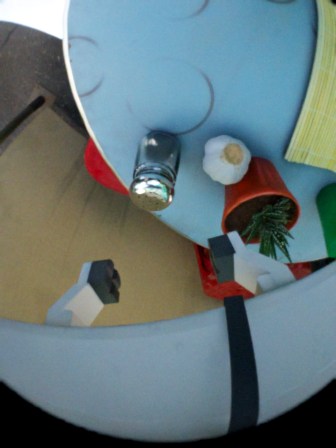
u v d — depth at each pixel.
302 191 0.276
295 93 0.182
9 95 0.906
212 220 0.334
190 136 0.235
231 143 0.203
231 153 0.203
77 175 0.929
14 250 0.567
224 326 0.051
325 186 0.263
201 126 0.225
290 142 0.216
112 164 0.271
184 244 1.231
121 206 1.057
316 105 0.177
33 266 0.599
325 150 0.212
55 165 0.857
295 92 0.181
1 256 0.520
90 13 0.140
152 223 1.141
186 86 0.195
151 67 0.183
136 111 0.218
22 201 0.671
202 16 0.142
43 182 0.776
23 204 0.669
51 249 0.686
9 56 0.729
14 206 0.639
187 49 0.168
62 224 0.769
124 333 0.056
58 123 0.969
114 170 0.277
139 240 1.023
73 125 1.058
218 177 0.211
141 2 0.135
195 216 0.330
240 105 0.203
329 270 0.055
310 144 0.212
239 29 0.147
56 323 0.068
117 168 0.275
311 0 0.090
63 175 0.867
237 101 0.200
